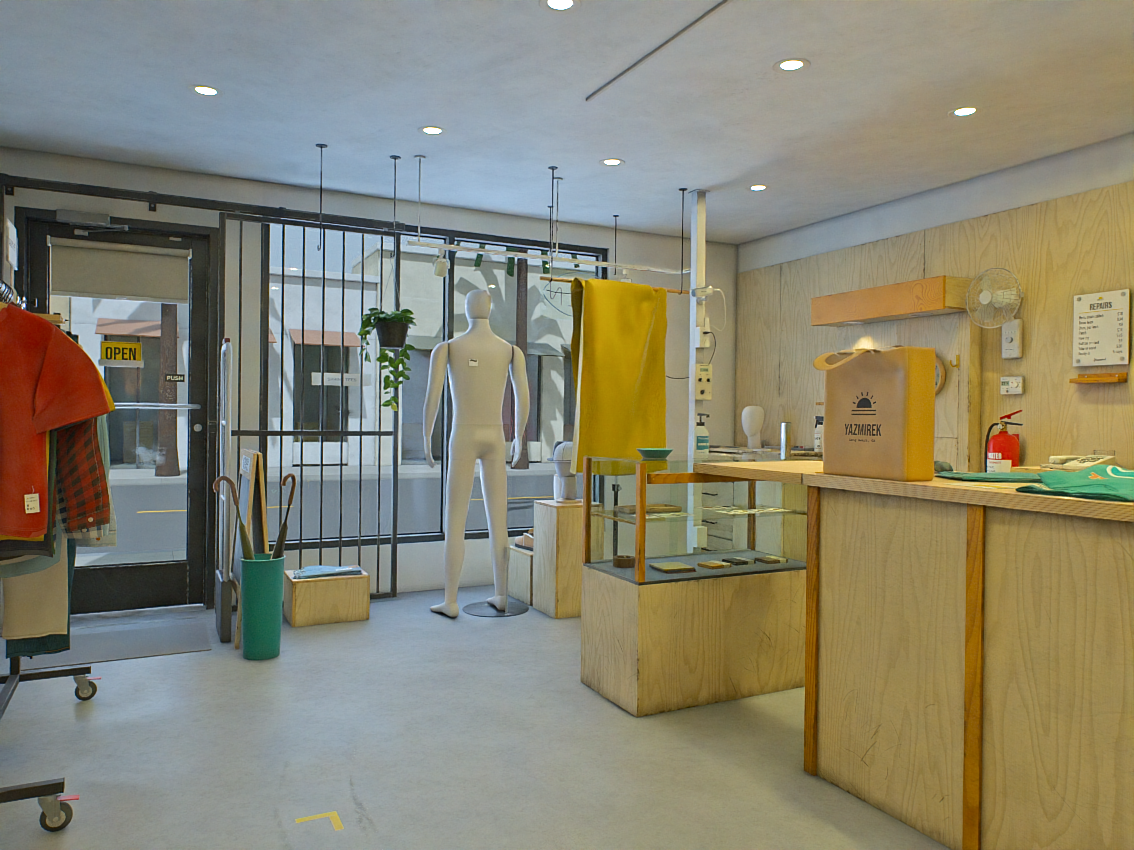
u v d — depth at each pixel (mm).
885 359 2356
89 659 3651
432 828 2207
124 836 2148
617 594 3174
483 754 2692
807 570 2592
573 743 2792
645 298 4673
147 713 3021
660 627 3083
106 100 3522
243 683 3368
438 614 4570
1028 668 1952
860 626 2413
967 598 2085
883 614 2338
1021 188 4242
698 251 4788
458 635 4140
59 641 2815
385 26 2816
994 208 4376
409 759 2646
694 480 3111
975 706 2062
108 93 3444
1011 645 1990
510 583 5061
